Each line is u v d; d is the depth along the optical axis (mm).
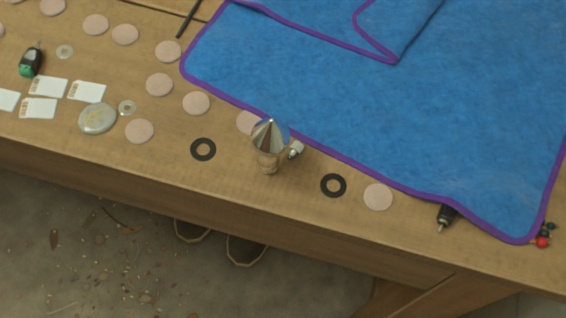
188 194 469
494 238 449
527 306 702
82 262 1183
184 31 521
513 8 550
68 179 576
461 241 447
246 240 1152
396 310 720
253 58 507
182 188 459
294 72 505
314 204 454
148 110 483
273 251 1214
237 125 478
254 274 1191
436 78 510
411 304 656
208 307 1157
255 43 515
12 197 1236
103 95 487
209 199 465
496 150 481
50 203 1235
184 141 472
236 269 1194
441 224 442
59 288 1158
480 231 451
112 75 497
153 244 1207
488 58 522
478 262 440
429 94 502
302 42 519
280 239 560
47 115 475
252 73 500
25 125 471
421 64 515
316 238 524
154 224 1227
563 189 471
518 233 446
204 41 506
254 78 499
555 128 493
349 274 1202
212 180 458
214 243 1215
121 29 514
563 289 434
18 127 470
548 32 539
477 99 502
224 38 508
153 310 1149
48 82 489
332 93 497
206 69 495
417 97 500
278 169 466
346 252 537
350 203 456
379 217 452
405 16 529
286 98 493
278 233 543
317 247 549
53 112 476
